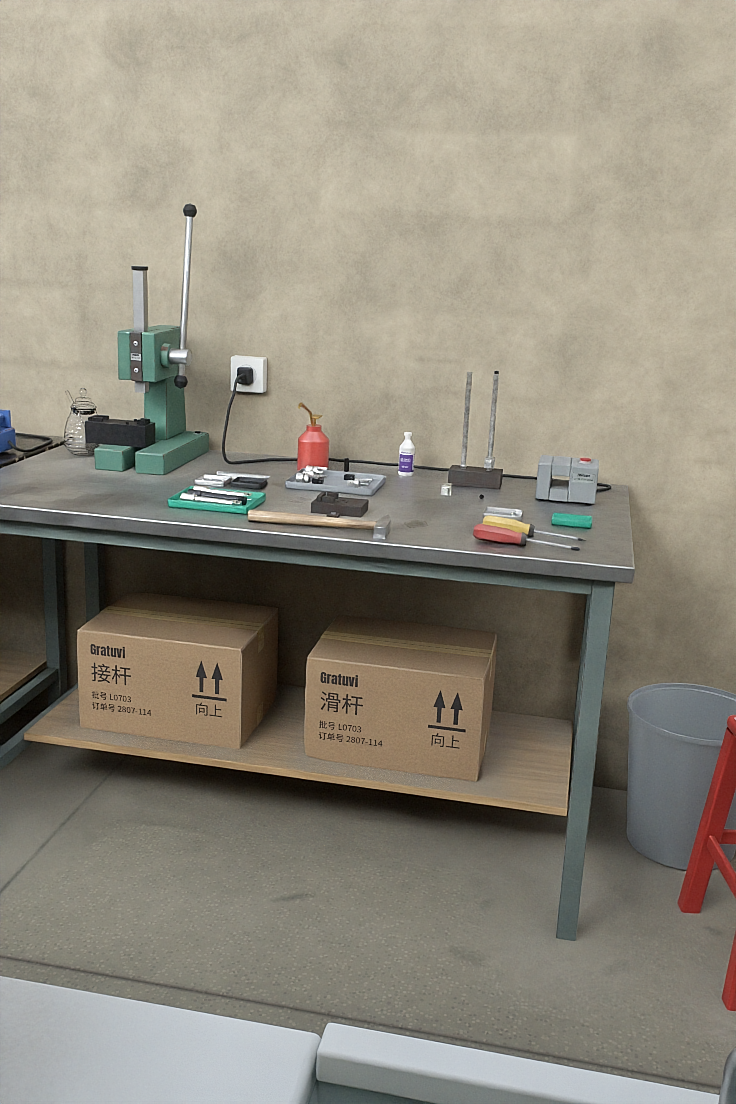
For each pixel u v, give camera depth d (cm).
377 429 270.6
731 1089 61.5
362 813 266.2
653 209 244.5
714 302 247.1
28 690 285.4
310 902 230.5
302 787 277.1
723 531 260.2
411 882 239.1
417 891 236.0
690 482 258.7
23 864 239.4
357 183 255.9
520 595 274.5
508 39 241.3
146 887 233.1
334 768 247.7
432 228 255.2
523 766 252.9
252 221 263.2
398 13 244.4
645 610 269.1
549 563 198.8
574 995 206.2
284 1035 68.1
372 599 282.9
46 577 293.2
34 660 300.0
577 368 257.0
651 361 253.2
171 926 220.7
